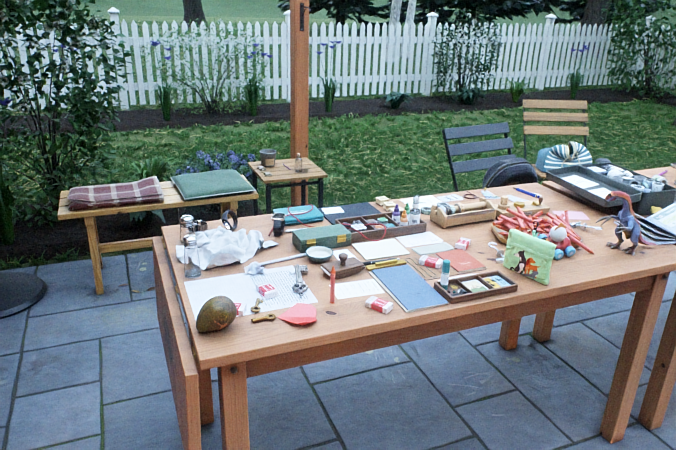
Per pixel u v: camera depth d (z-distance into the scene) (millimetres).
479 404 2170
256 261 1599
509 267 1595
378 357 2428
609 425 1990
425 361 2413
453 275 1552
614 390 1950
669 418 2127
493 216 1925
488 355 2465
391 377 2306
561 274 1577
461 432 2028
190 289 1441
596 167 2291
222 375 1267
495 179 2657
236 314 1268
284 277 1515
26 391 2166
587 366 2411
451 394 2219
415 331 1451
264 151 3216
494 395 2227
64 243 3302
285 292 1441
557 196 2188
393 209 1942
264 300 1401
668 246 1776
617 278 1590
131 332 2557
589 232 1863
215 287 1454
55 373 2270
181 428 1378
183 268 1547
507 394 2229
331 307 1380
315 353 1354
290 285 1475
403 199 2106
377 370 2345
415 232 1811
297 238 1665
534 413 2131
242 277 1508
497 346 2529
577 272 1591
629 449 1975
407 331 1441
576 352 2504
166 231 1775
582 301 1660
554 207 2073
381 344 1424
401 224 1812
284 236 1765
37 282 2875
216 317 1235
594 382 2313
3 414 2048
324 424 2047
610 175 2204
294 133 3475
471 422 2078
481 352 2485
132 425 2016
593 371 2380
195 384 1189
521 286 1506
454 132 2832
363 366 2367
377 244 1716
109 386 2205
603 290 1678
